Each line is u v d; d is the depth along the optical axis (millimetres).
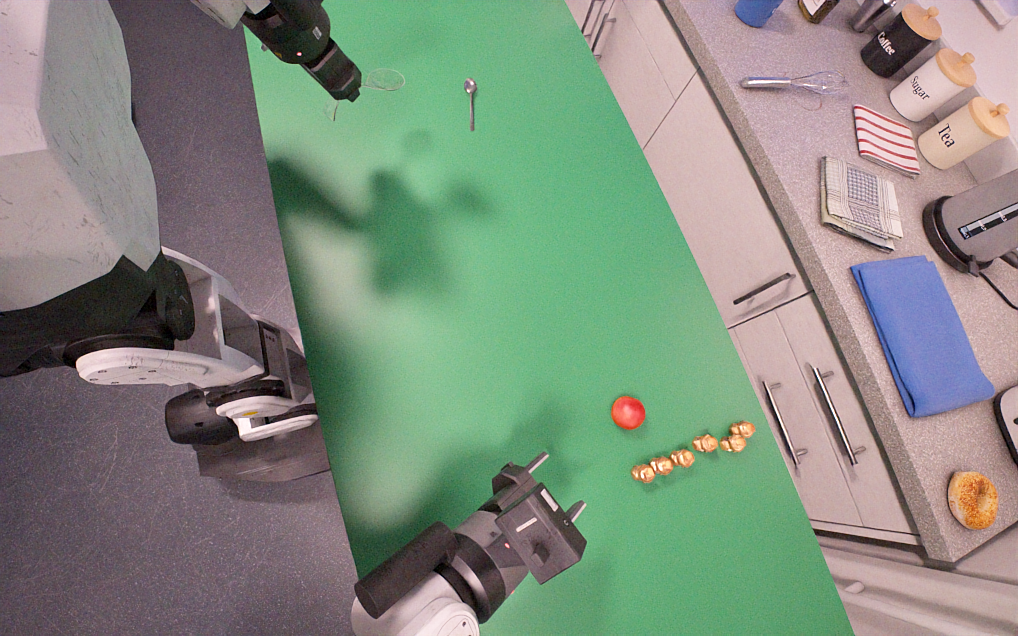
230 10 400
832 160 819
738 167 938
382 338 712
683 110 1056
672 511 702
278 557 1269
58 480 1226
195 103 1672
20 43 170
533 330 757
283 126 800
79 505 1217
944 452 687
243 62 1764
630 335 783
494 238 797
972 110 797
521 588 635
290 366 1058
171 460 1297
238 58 1766
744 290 1008
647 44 1117
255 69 829
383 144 820
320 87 838
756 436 764
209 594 1210
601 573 658
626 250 834
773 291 926
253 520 1287
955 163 879
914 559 730
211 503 1282
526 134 879
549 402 724
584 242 825
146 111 1629
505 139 867
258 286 1498
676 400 760
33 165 175
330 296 719
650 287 819
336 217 762
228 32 1799
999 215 717
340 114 826
